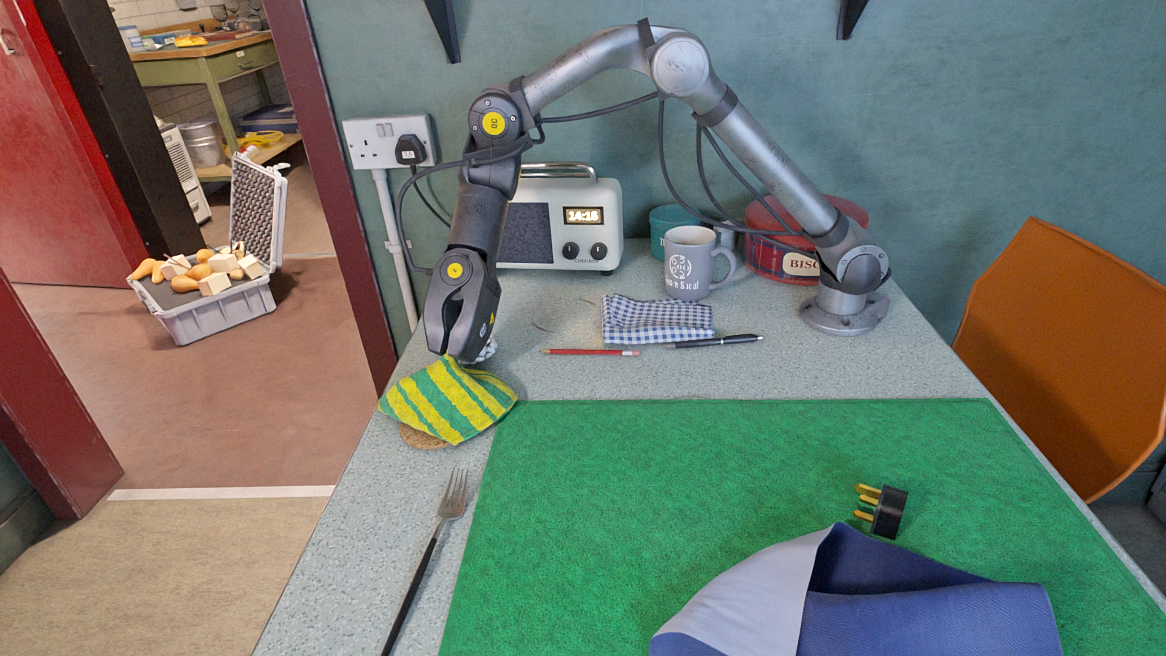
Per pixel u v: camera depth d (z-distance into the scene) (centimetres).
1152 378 79.7
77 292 288.6
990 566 53.5
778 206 103.5
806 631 47.6
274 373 220.5
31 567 153.1
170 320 233.4
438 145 111.8
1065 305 96.2
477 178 77.9
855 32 100.1
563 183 101.5
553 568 56.0
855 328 85.6
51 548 157.9
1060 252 97.3
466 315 72.8
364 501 65.0
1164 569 134.2
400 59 104.4
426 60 104.4
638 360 84.1
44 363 156.5
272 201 248.0
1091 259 92.3
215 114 413.5
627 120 108.4
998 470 62.8
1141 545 139.6
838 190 113.6
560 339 89.8
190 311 237.3
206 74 328.9
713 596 50.6
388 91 107.2
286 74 104.9
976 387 74.9
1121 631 48.0
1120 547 54.9
